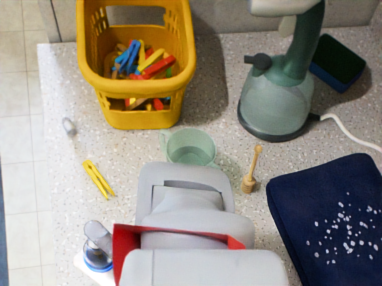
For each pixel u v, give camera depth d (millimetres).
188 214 281
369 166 790
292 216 740
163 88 705
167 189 417
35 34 1980
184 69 765
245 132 841
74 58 852
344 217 760
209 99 856
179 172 455
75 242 738
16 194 1734
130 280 201
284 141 844
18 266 1646
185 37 747
